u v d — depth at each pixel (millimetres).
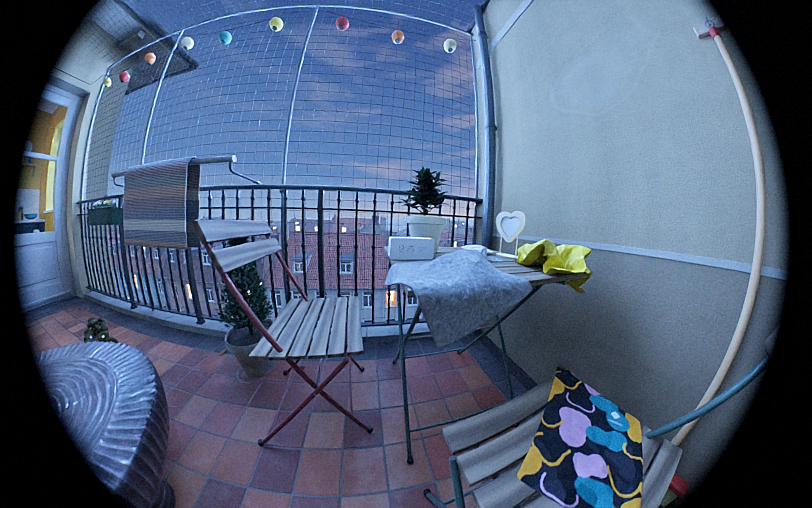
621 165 357
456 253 411
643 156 285
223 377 569
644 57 180
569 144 532
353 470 346
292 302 662
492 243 1037
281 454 343
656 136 235
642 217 310
